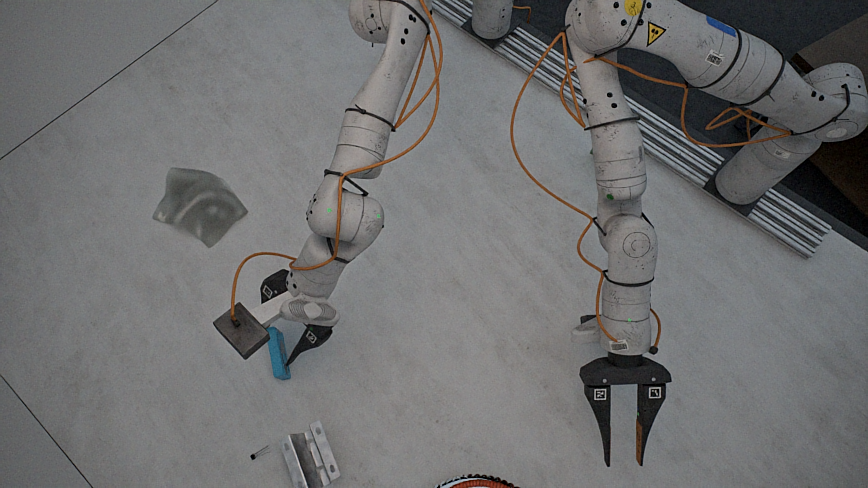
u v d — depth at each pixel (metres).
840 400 0.982
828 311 1.045
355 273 1.081
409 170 1.171
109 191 1.156
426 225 1.120
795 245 1.076
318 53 1.295
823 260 1.085
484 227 1.118
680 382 0.996
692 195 1.142
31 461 0.865
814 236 1.085
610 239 0.763
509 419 0.973
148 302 1.062
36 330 1.042
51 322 1.048
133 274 1.084
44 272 1.087
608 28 0.687
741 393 0.988
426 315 1.047
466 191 1.150
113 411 0.984
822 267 1.079
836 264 1.081
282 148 1.194
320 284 0.806
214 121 1.223
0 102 1.115
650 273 0.769
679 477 0.935
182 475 0.942
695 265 1.083
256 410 0.982
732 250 1.094
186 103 1.242
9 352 1.026
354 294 1.065
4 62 1.073
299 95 1.248
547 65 1.251
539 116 1.222
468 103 1.237
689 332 1.031
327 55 1.292
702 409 0.978
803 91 0.780
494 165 1.174
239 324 0.753
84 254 1.101
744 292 1.061
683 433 0.962
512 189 1.151
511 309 1.051
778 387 0.992
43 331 1.041
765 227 1.095
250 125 1.218
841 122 0.814
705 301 1.054
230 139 1.204
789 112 0.808
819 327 1.033
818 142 0.925
